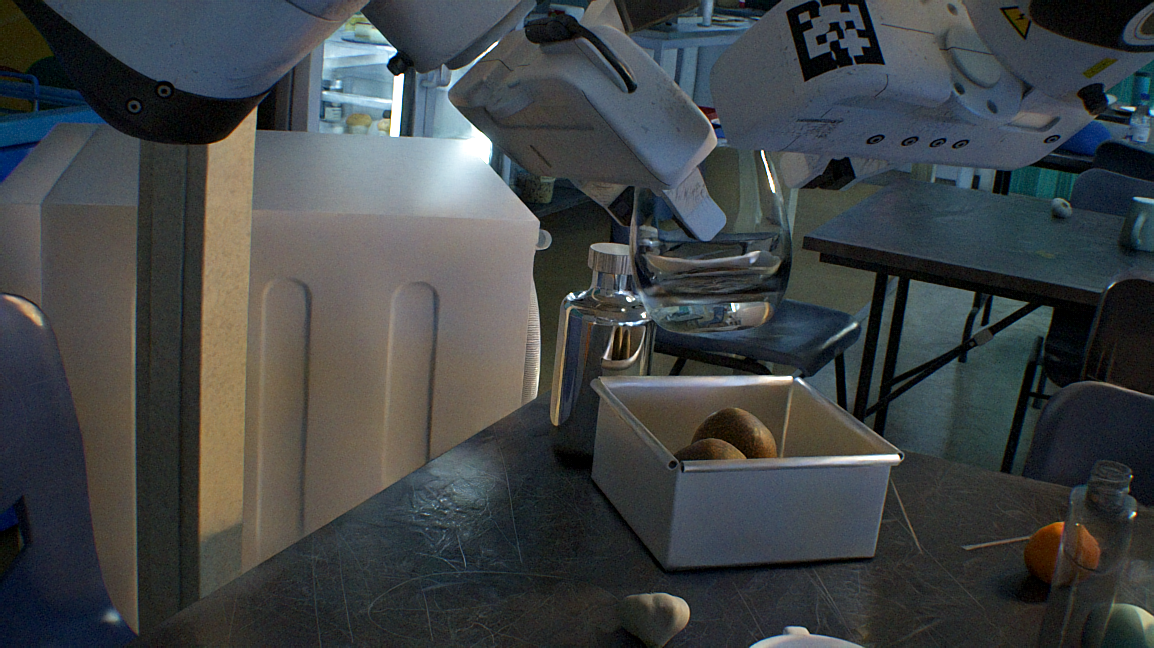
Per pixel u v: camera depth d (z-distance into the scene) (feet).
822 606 3.438
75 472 4.532
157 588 4.903
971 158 2.125
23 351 4.380
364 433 5.468
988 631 3.376
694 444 3.602
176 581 4.855
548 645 3.119
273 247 5.170
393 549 3.514
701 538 3.540
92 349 5.125
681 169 2.009
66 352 5.105
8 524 8.133
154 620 4.948
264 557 5.539
